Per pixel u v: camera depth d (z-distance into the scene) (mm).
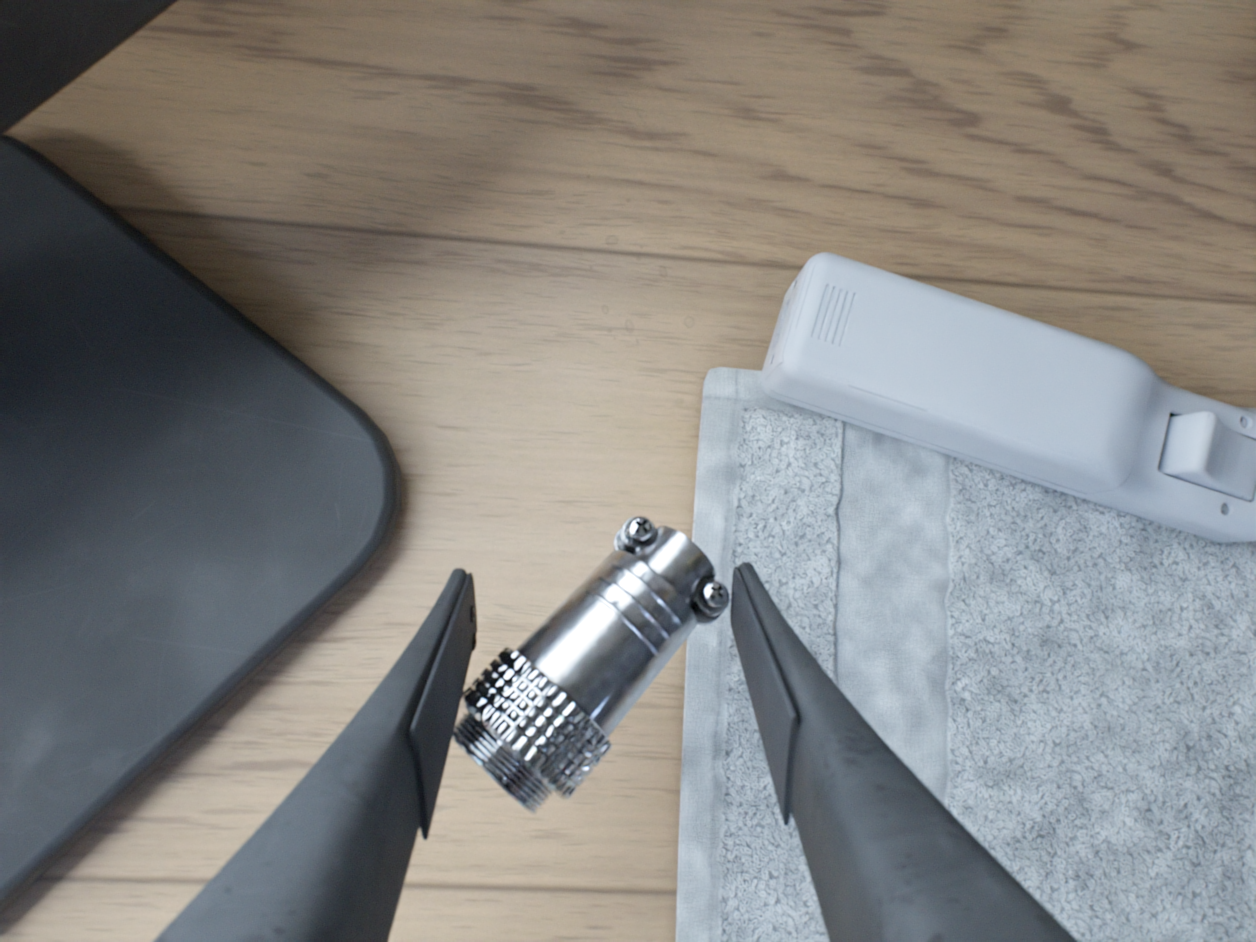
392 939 212
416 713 118
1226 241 255
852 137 250
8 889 195
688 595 166
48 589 202
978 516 234
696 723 221
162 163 232
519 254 237
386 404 228
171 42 236
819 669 128
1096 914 223
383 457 214
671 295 239
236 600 206
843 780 103
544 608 225
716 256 241
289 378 213
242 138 234
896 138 251
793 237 244
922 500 234
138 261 214
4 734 198
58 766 198
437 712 128
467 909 214
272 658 210
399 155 237
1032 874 223
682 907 215
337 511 210
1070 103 257
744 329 239
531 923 215
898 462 234
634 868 219
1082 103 257
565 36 246
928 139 251
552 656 152
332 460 212
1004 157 253
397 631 221
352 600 221
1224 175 258
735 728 222
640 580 158
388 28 242
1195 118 259
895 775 103
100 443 208
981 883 86
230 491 209
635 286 238
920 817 96
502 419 231
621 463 232
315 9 241
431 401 230
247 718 216
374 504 211
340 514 210
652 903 218
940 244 248
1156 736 231
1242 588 238
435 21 243
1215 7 265
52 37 125
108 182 230
